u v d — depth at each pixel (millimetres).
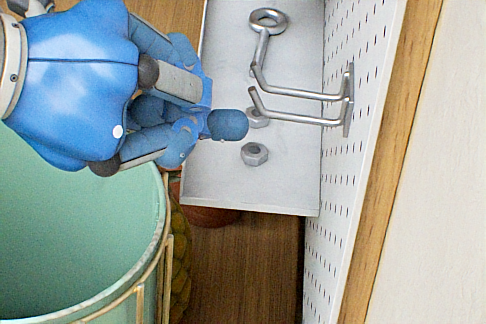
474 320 425
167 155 701
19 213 954
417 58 583
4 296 1022
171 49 712
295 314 1195
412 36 574
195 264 1228
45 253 988
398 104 604
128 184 883
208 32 985
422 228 554
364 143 620
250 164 880
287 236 1265
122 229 924
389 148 626
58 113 647
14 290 1019
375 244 678
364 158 618
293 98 936
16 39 642
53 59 646
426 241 540
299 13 1012
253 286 1214
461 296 452
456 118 497
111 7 667
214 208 1231
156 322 954
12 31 644
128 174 876
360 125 648
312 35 993
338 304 701
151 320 857
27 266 1000
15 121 660
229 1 1016
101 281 989
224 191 861
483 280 417
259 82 720
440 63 550
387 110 607
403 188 625
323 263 789
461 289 453
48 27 652
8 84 639
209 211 1235
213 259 1234
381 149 626
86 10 661
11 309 1036
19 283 1014
